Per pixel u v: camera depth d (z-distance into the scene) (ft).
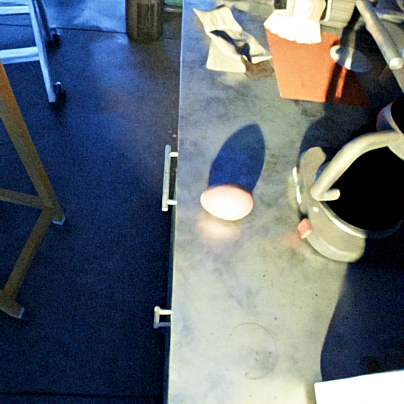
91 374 3.686
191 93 2.139
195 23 2.624
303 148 1.994
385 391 0.836
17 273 3.543
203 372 1.247
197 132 1.951
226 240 1.573
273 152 1.942
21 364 3.628
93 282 4.274
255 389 1.235
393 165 1.261
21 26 7.191
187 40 2.471
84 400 3.527
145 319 4.106
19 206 4.730
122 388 3.652
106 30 7.464
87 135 5.642
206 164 1.822
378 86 2.491
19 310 3.642
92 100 6.131
